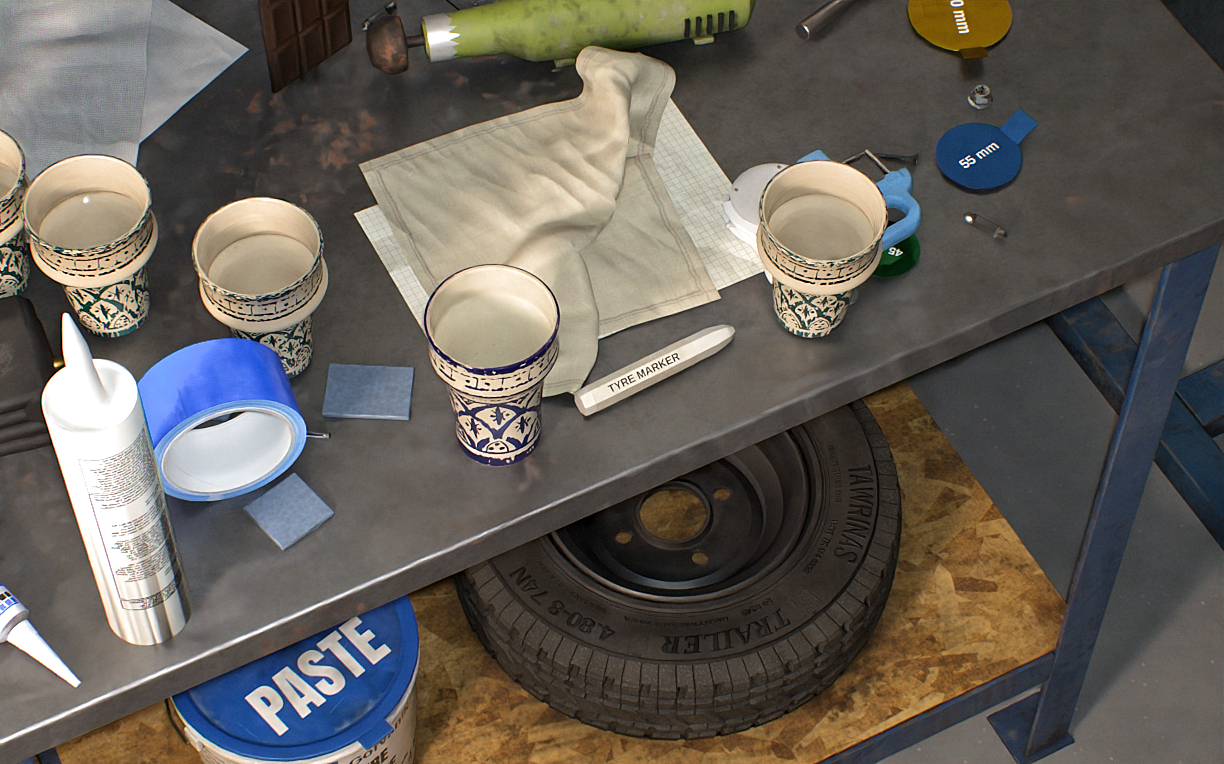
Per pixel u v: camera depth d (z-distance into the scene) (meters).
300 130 1.708
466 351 1.521
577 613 2.095
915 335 1.605
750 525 2.212
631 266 1.632
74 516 1.520
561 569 2.124
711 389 1.578
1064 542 2.516
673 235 1.647
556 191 1.660
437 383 1.580
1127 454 1.967
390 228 1.655
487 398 1.464
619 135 1.667
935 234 1.655
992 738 2.383
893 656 2.207
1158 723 2.393
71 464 1.320
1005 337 2.670
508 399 1.473
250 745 1.958
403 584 1.509
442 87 1.732
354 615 1.508
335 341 1.600
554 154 1.679
